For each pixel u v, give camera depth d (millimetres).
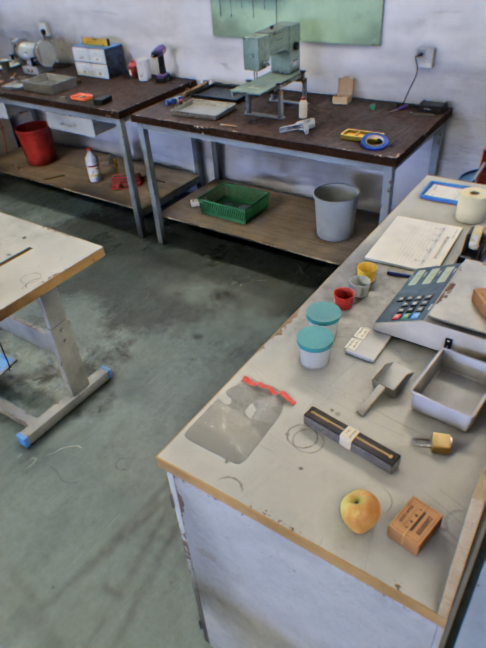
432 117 2826
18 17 4412
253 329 2925
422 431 1160
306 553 1008
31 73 4132
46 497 2175
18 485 2230
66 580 1902
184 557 1938
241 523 1093
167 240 3760
